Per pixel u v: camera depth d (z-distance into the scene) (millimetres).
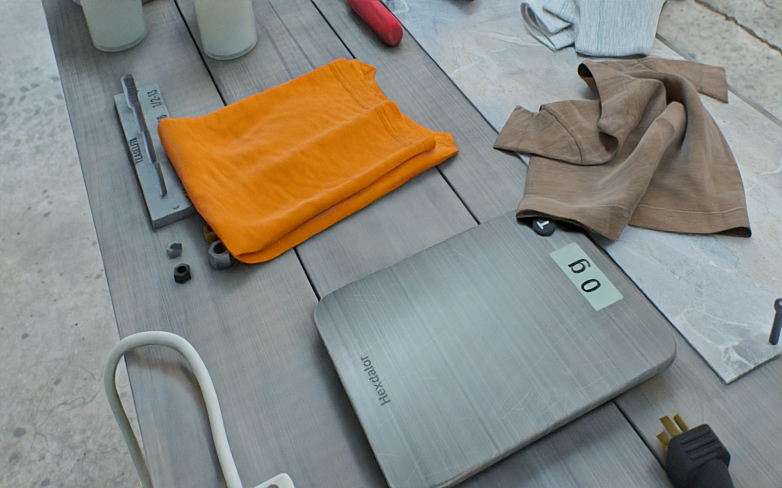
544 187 690
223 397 565
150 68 887
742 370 546
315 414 548
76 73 890
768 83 2296
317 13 949
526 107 779
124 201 727
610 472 502
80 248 2031
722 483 466
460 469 488
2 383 1746
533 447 518
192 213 706
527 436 501
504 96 795
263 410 554
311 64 870
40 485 1562
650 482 496
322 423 543
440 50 865
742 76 2330
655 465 503
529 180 699
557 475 503
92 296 1908
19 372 1763
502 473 506
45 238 2068
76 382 1730
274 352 590
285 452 529
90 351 1789
